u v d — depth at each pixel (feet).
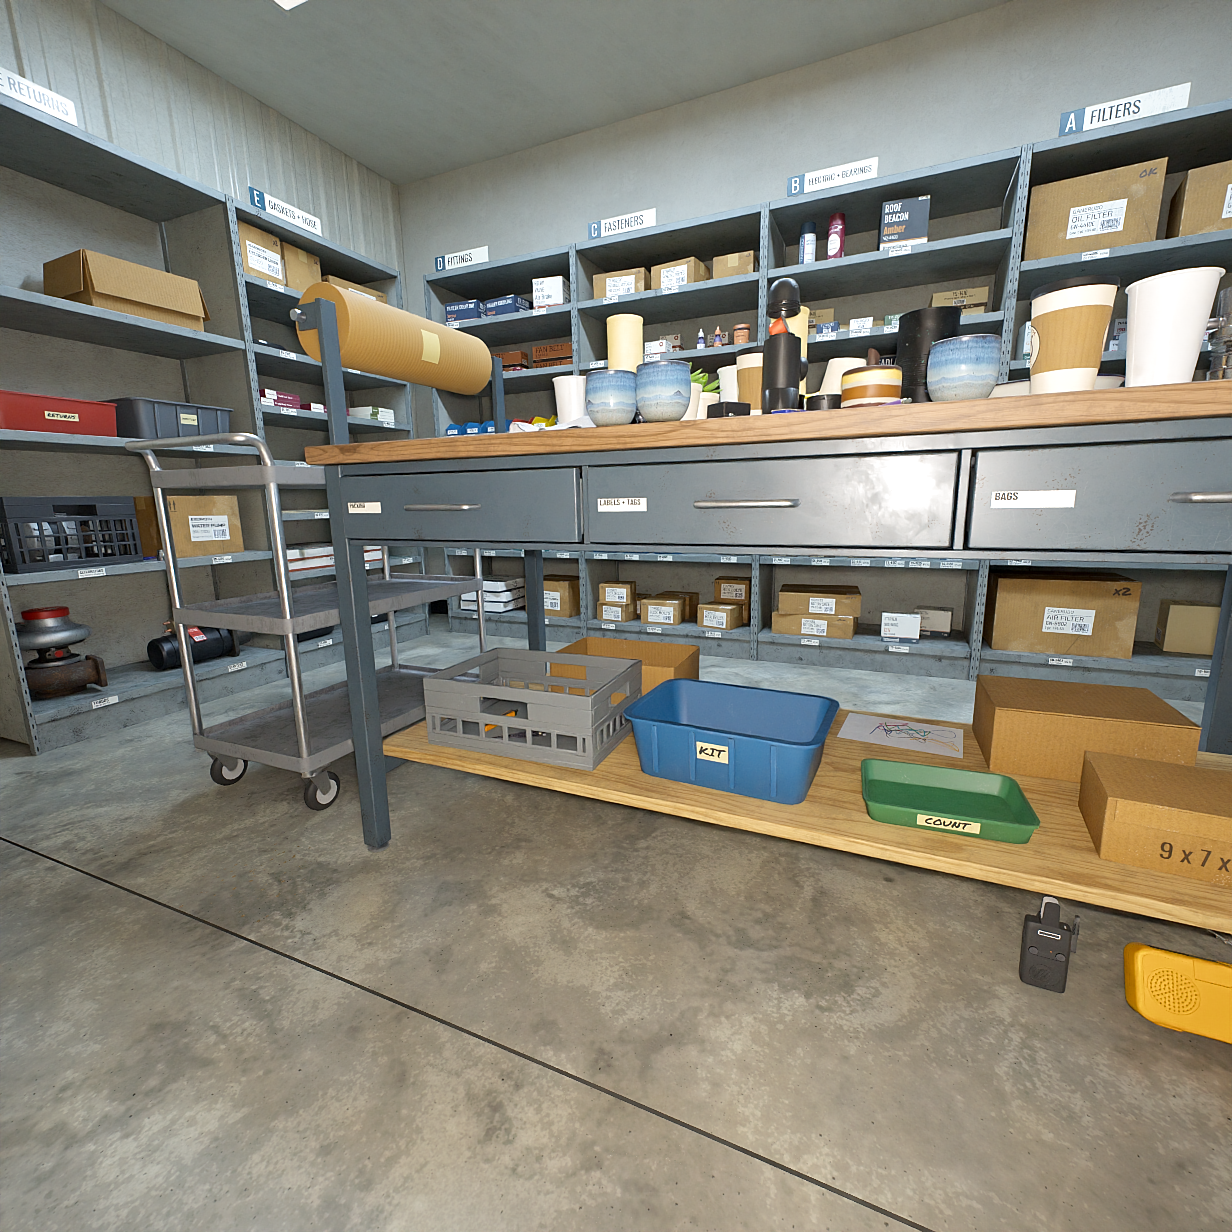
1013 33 8.136
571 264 9.599
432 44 8.602
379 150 11.151
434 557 13.767
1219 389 2.150
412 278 12.670
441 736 4.532
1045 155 7.156
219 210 7.989
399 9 7.993
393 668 7.591
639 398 3.103
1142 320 2.488
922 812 3.267
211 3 7.879
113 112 8.032
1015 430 2.477
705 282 8.830
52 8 7.487
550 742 4.484
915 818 3.307
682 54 8.876
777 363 3.212
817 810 3.536
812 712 4.211
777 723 4.326
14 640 6.239
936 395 2.775
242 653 8.885
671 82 9.463
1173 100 6.554
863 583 10.027
